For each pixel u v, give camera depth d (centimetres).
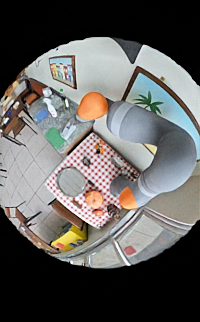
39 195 128.3
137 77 23.9
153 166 19.0
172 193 45.9
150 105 31.3
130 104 23.0
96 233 74.3
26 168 134.9
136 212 68.2
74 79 46.3
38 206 121.0
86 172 83.7
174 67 8.9
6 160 123.1
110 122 25.9
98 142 92.6
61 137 74.7
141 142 26.4
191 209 20.6
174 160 13.2
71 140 75.8
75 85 52.5
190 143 12.7
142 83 25.0
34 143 150.2
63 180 78.0
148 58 13.4
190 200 26.3
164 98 23.6
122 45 7.7
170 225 29.5
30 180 131.3
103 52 19.6
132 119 21.5
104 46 15.3
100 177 84.6
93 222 71.7
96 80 40.1
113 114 24.2
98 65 29.1
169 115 27.5
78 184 79.6
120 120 23.2
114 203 80.1
